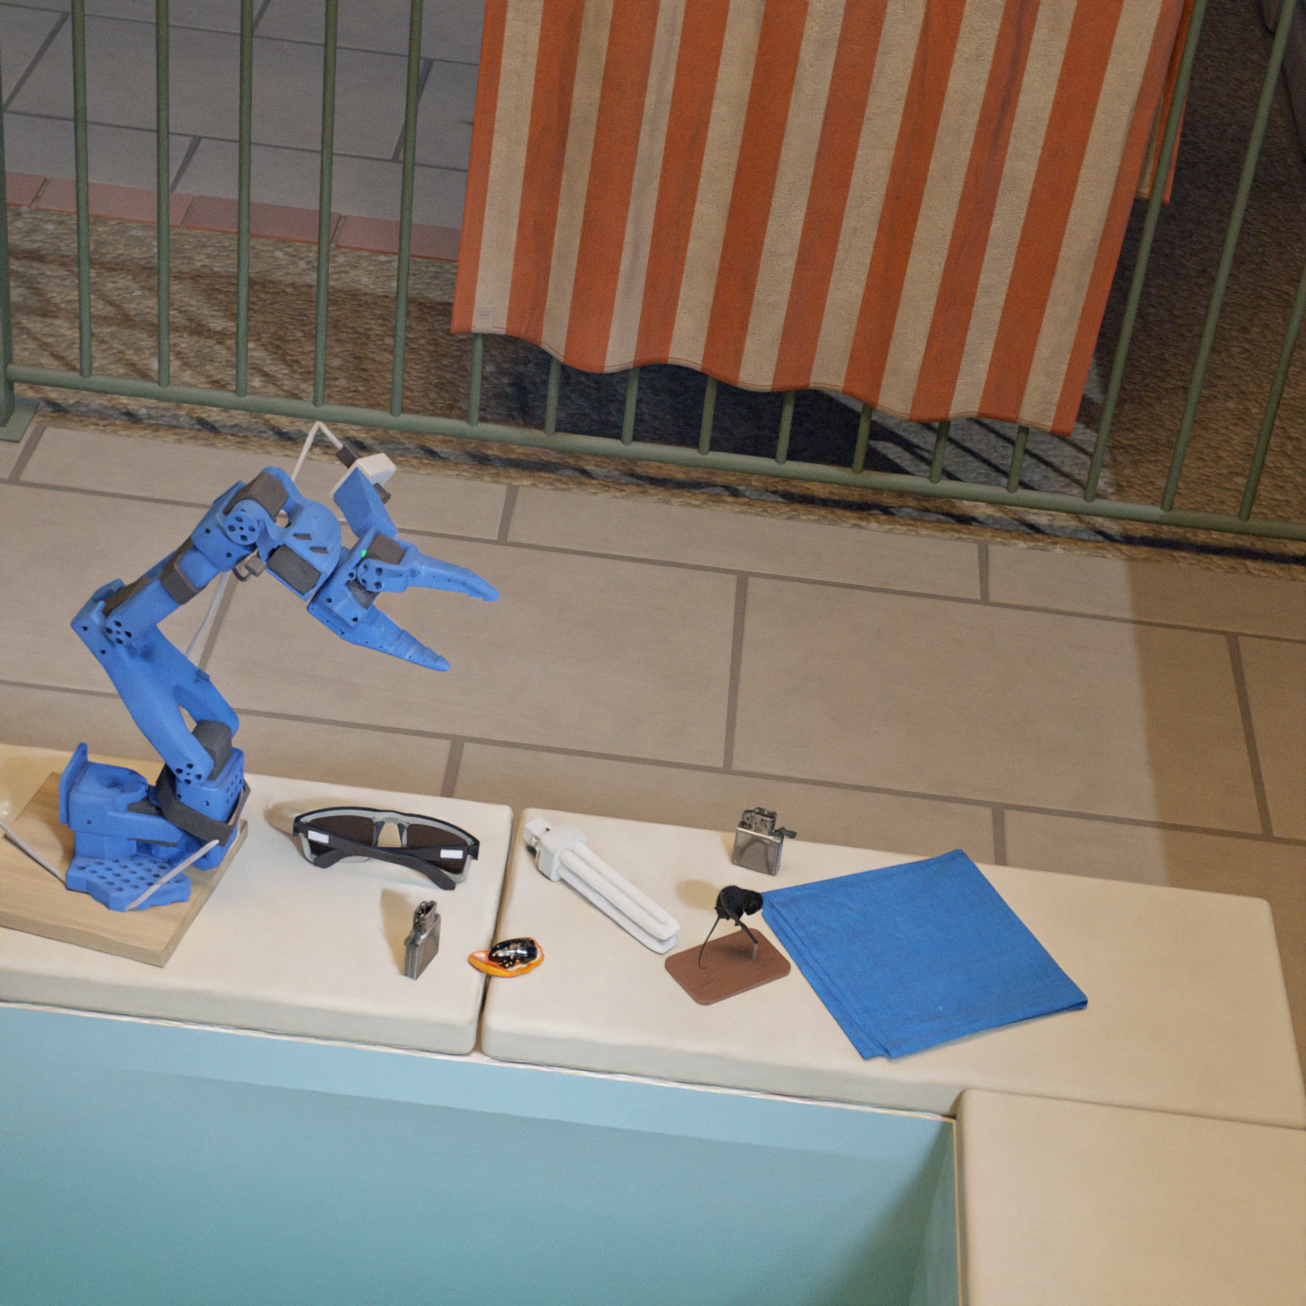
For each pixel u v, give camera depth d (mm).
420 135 4343
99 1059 1966
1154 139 3223
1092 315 3299
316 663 3146
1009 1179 1850
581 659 3209
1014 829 3029
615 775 3032
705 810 2998
